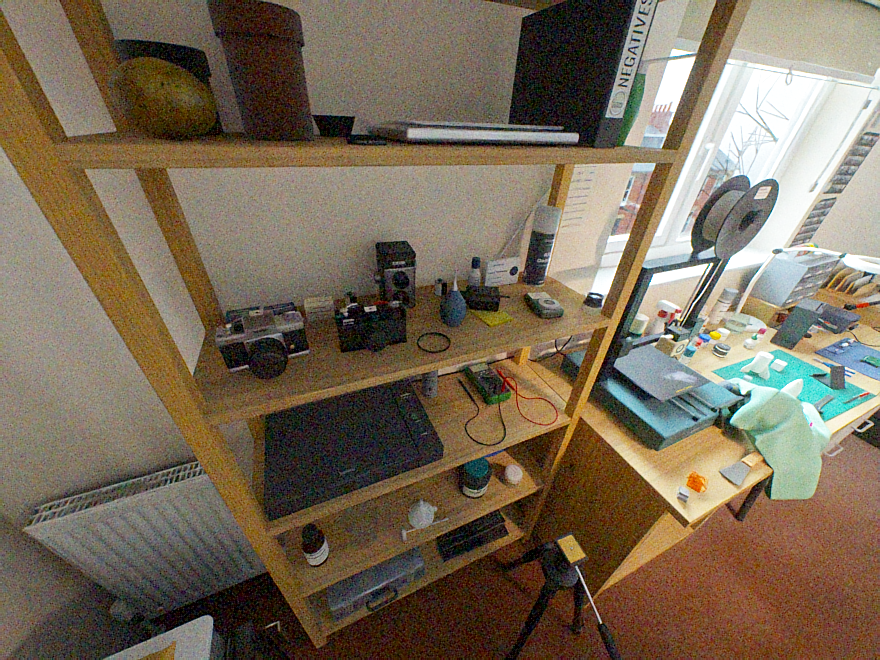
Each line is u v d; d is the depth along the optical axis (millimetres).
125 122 463
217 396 508
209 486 839
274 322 540
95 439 746
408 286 717
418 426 840
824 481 1698
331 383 542
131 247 588
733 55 943
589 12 488
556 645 1124
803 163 1500
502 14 628
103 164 293
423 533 998
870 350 1387
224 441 534
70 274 574
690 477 823
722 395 1010
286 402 511
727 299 1460
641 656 1108
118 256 338
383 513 1045
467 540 1295
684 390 971
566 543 862
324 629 1072
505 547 1380
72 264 567
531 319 744
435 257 852
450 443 865
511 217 882
